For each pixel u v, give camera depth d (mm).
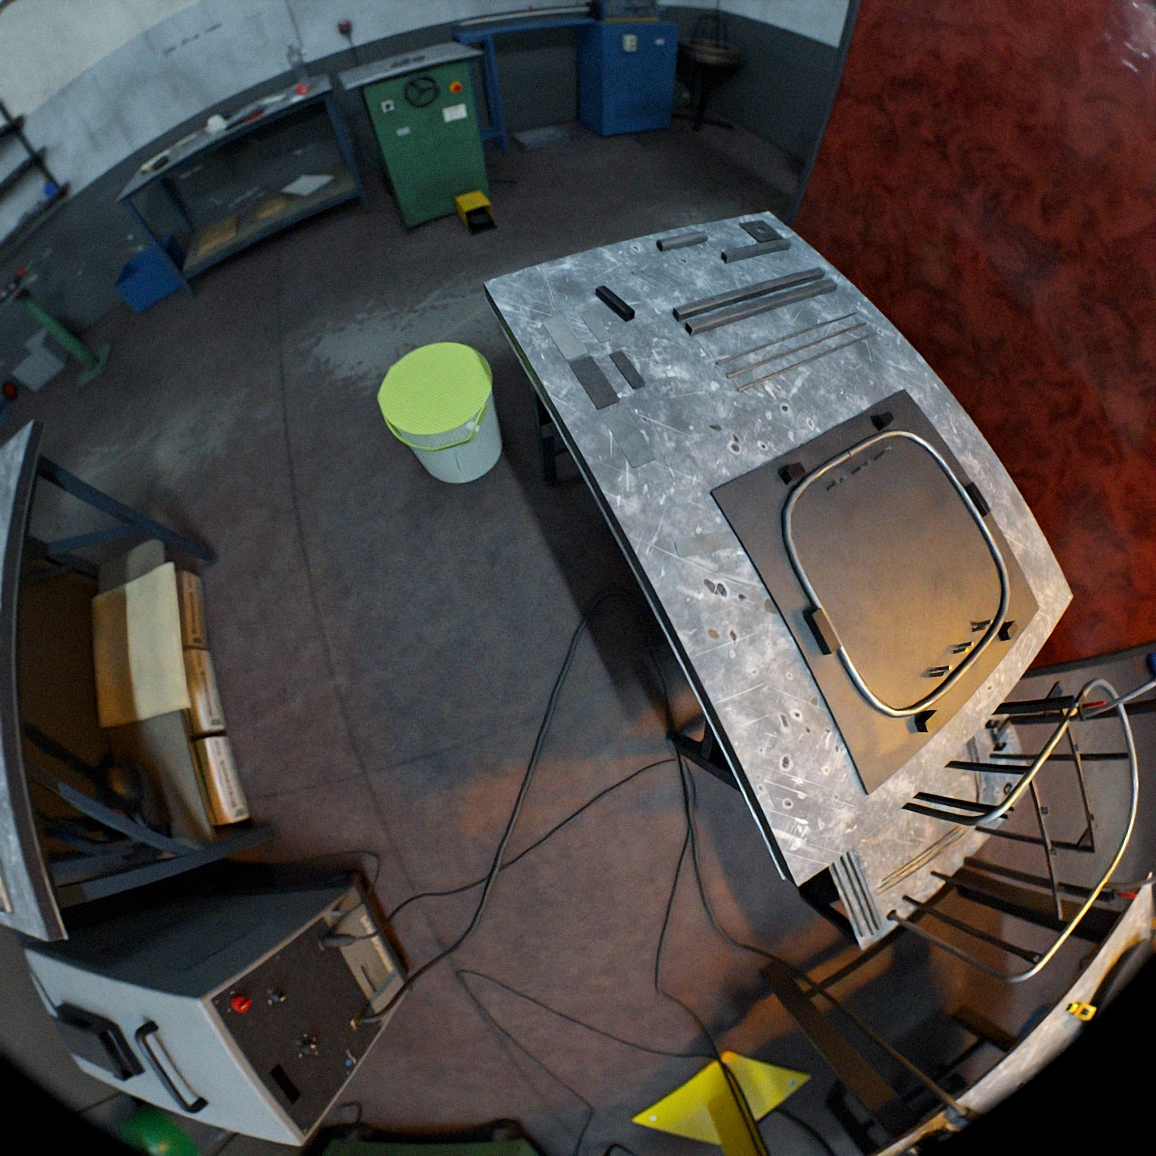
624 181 2371
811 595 486
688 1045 565
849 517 535
